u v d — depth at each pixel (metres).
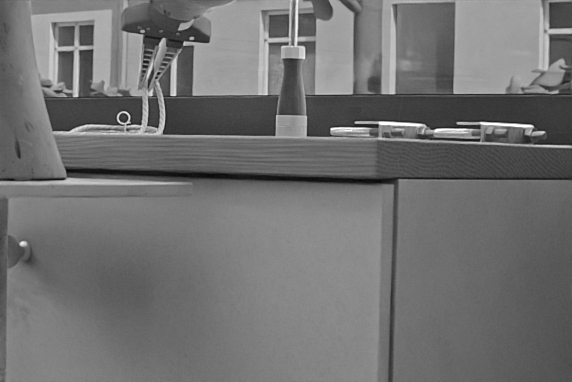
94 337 1.439
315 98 2.040
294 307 1.288
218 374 1.342
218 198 1.340
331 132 1.867
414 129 1.856
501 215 1.386
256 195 1.313
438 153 1.295
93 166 1.422
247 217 1.320
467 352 1.346
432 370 1.300
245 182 1.321
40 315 1.487
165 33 1.897
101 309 1.433
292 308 1.289
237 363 1.328
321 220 1.270
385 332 1.242
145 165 1.379
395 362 1.253
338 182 1.261
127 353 1.412
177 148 1.355
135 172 1.434
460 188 1.326
